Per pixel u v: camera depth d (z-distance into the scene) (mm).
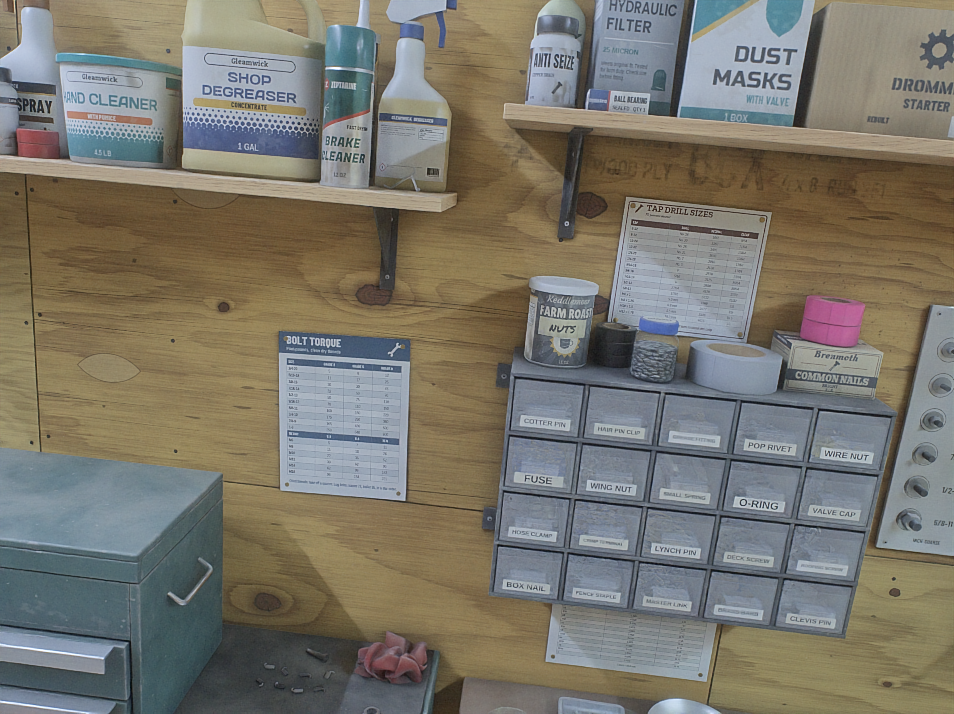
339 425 1291
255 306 1257
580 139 1017
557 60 999
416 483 1309
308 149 1061
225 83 1026
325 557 1356
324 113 1017
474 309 1229
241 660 1298
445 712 1412
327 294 1243
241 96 1031
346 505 1328
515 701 1332
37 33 1112
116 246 1252
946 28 924
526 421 1095
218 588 1298
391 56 1148
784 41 953
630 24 998
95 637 1146
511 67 1138
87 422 1331
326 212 1211
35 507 1095
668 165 1154
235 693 1219
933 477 1224
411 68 1084
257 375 1285
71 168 1021
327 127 1014
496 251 1205
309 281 1240
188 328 1275
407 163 1104
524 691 1360
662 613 1151
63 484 1173
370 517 1330
